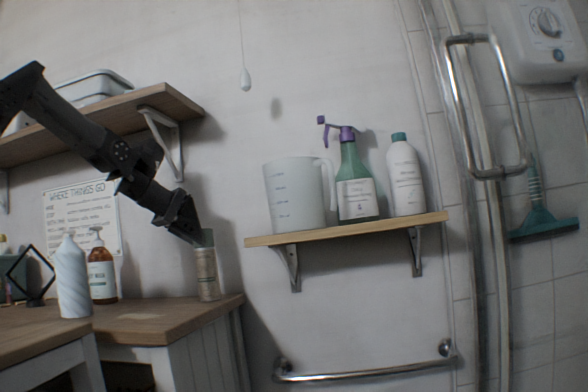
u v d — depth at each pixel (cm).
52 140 90.3
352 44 89.0
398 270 82.5
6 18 118.4
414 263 81.5
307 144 89.0
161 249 93.8
